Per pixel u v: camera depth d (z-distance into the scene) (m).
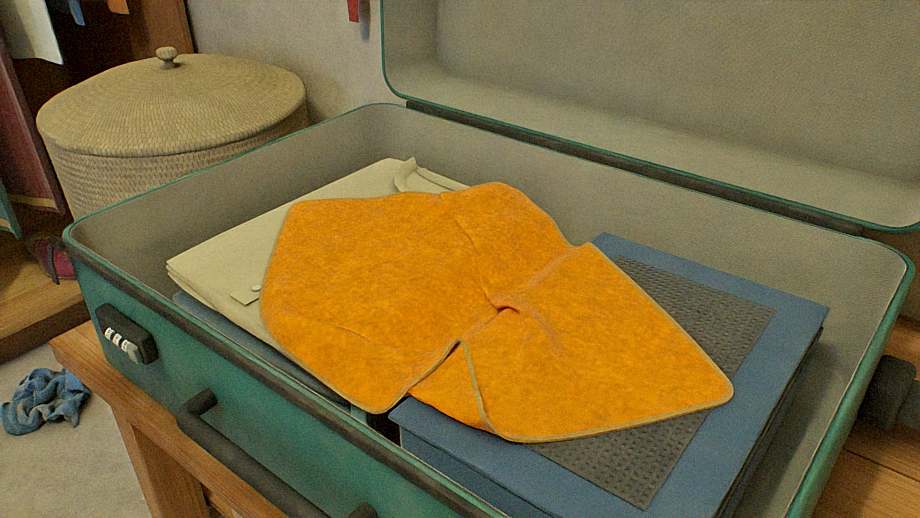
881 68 0.669
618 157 0.757
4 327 1.343
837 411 0.451
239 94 1.061
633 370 0.547
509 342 0.578
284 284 0.656
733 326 0.595
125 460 1.192
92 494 1.134
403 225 0.757
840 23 0.676
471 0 0.929
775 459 0.599
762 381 0.539
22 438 1.238
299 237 0.739
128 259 0.726
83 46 1.719
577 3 0.837
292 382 0.478
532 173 0.825
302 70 1.285
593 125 0.831
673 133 0.813
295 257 0.704
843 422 0.443
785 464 0.595
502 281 0.698
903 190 0.685
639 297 0.627
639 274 0.662
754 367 0.553
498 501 0.474
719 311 0.613
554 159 0.796
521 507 0.461
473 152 0.870
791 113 0.734
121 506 1.114
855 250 0.630
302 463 0.517
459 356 0.558
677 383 0.534
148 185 0.997
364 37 1.149
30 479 1.162
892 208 0.650
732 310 0.613
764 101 0.746
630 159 0.749
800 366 0.562
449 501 0.398
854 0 0.662
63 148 0.995
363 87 1.201
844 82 0.693
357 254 0.709
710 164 0.733
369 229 0.746
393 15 0.906
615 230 0.785
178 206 0.751
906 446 0.635
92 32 1.659
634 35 0.808
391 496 0.449
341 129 0.900
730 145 0.781
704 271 0.667
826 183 0.696
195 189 0.760
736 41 0.741
